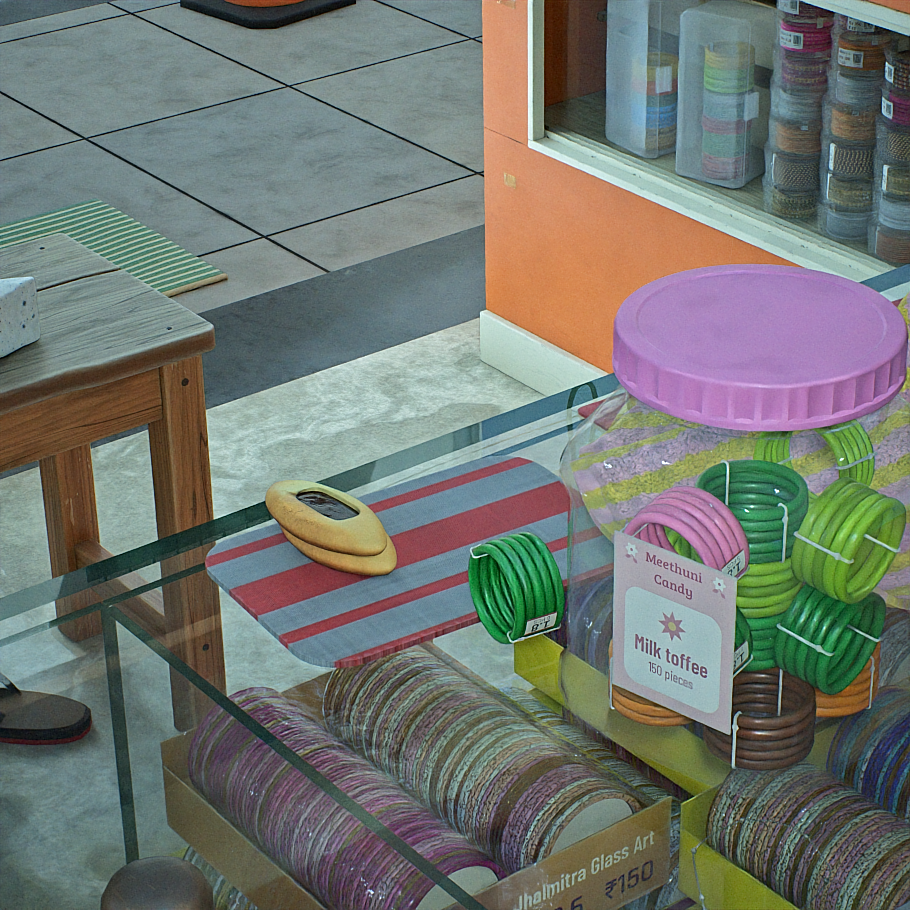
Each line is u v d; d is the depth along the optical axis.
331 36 4.865
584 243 3.235
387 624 1.062
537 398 3.394
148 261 3.836
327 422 3.339
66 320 2.463
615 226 3.169
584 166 3.179
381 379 3.457
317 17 4.979
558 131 3.261
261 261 3.847
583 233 3.230
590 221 3.209
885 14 2.597
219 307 3.691
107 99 4.549
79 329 2.443
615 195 3.149
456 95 4.536
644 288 0.956
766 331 0.920
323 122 4.417
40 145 4.334
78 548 2.775
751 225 2.979
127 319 2.462
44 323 2.457
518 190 3.321
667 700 0.947
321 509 1.108
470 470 1.189
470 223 3.974
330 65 4.704
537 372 3.397
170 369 2.432
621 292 3.202
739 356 0.901
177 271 3.795
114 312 2.478
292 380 3.459
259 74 4.663
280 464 3.231
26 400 2.340
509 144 3.306
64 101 4.542
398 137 4.341
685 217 3.046
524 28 3.199
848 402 0.889
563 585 1.089
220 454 3.260
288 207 4.050
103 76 4.668
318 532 1.089
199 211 4.041
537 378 3.401
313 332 3.604
